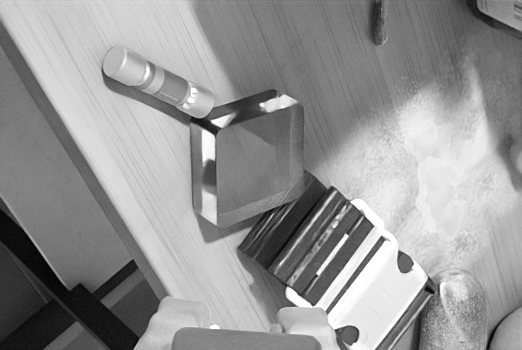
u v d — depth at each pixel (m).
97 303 1.124
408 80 0.536
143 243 0.464
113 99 0.424
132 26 0.417
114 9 0.408
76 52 0.405
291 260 0.482
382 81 0.524
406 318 0.572
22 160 1.050
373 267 0.526
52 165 1.075
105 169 0.435
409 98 0.542
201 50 0.444
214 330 0.218
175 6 0.426
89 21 0.403
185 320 0.287
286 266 0.481
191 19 0.434
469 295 0.588
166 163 0.455
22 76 0.417
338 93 0.507
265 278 0.524
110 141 0.432
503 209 0.638
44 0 0.388
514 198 0.641
